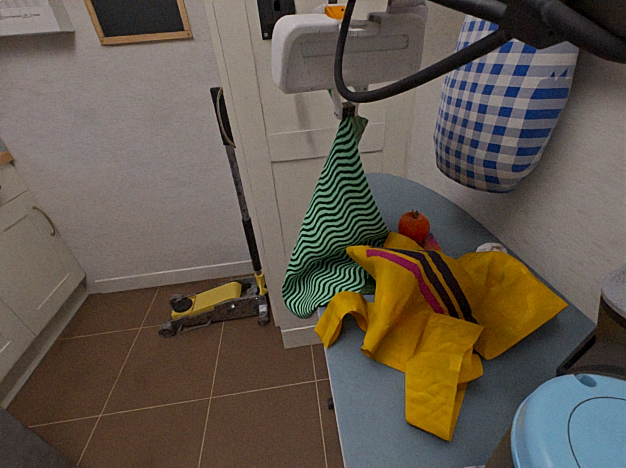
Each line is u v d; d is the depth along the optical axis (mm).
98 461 1085
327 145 921
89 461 1087
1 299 1266
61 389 1332
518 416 148
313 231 480
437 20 713
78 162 1426
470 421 319
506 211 564
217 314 1542
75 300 1731
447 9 668
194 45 1235
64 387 1339
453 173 496
